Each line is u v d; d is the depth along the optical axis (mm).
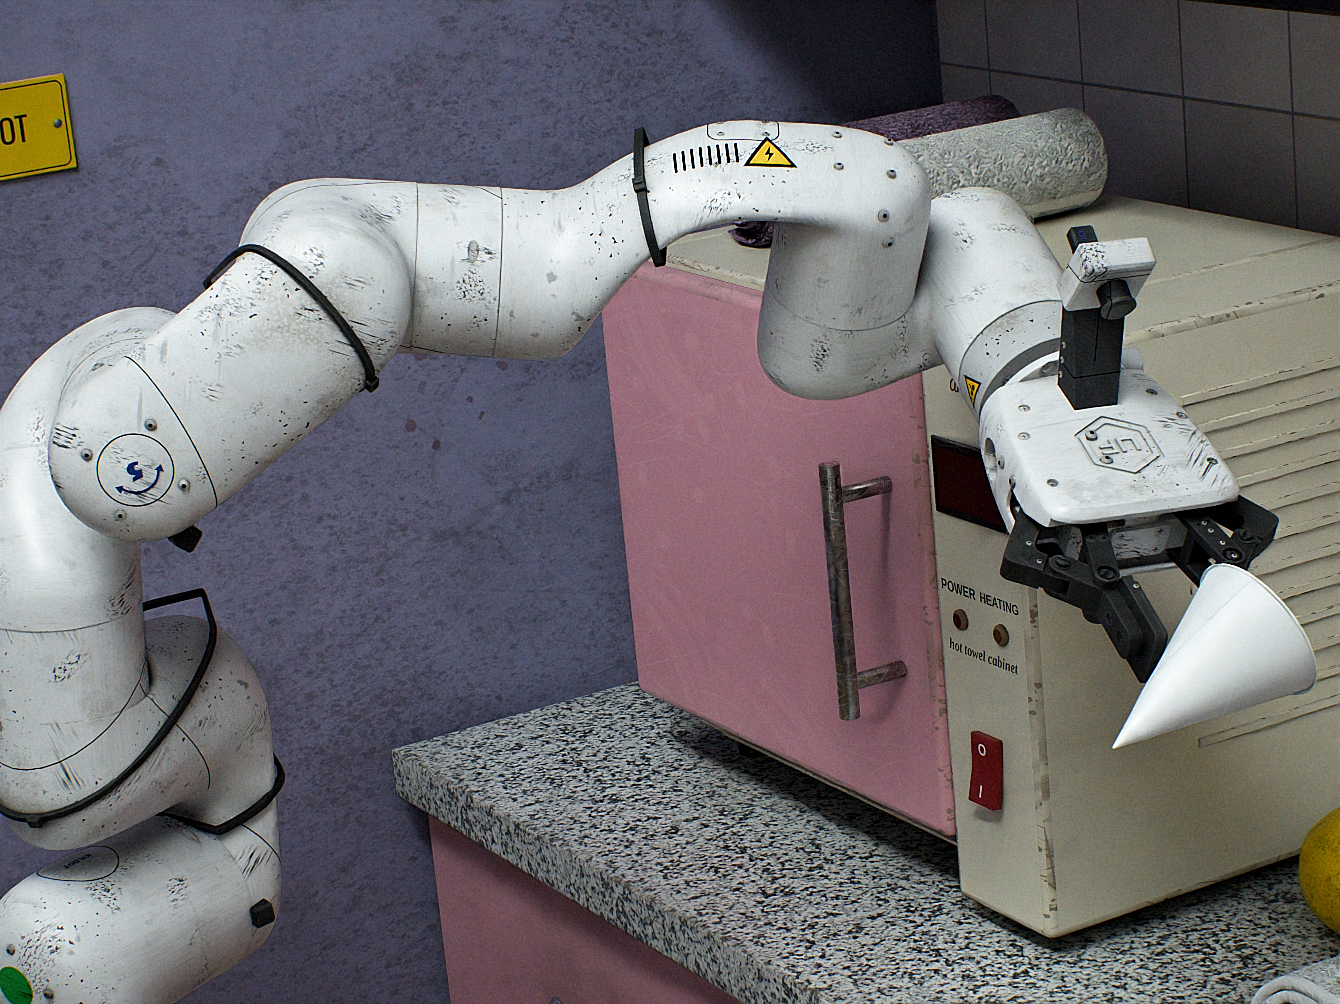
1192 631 1505
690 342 2062
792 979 1883
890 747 1961
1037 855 1853
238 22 2173
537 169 2304
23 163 2114
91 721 1690
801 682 2035
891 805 1975
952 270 1679
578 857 2089
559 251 1640
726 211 1615
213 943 1781
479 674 2358
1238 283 1898
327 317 1570
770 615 2050
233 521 2239
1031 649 1817
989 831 1891
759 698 2084
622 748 2269
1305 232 2010
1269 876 1958
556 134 2307
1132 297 1587
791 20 2385
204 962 1780
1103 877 1871
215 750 1759
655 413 2121
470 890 2296
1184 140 2209
